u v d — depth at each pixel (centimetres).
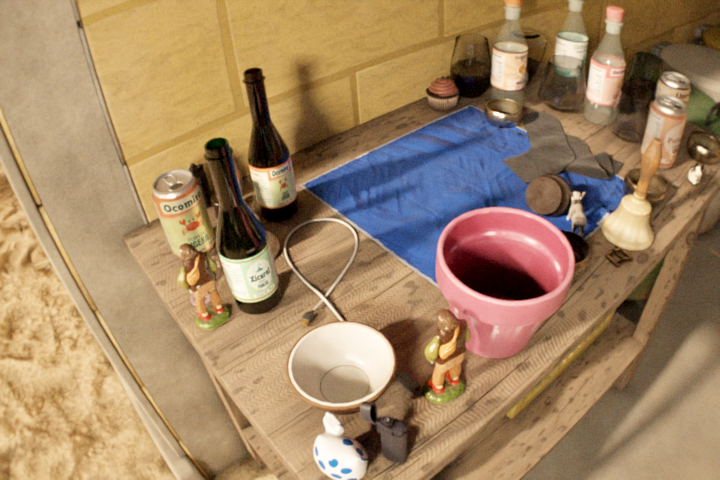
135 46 66.2
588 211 77.2
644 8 154.4
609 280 66.4
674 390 137.4
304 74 87.3
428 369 58.1
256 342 62.2
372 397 50.0
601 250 70.8
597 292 65.0
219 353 61.2
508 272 62.0
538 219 56.6
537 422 112.2
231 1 72.1
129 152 73.7
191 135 79.6
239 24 74.9
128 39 65.0
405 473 48.8
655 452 123.5
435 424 52.8
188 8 68.4
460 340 49.9
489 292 63.9
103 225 76.4
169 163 79.2
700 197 78.7
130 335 89.8
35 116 61.3
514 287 62.5
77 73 62.5
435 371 52.9
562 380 120.1
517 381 56.0
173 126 76.5
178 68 72.3
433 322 63.2
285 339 62.4
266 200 76.5
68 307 176.3
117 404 144.9
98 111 67.3
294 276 70.4
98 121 68.0
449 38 105.0
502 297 63.6
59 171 67.5
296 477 50.4
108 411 143.4
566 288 49.9
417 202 80.9
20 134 60.9
